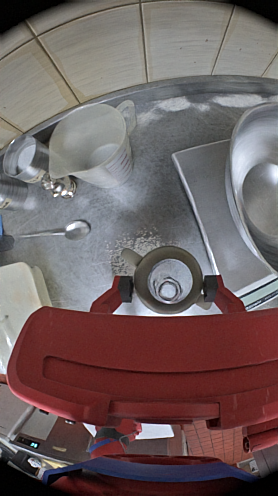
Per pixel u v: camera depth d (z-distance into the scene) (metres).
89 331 0.104
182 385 0.076
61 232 0.364
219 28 0.142
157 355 0.090
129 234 0.369
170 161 0.352
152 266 0.156
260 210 0.254
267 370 0.072
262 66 0.229
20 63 0.137
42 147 0.274
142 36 0.163
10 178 0.311
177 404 0.057
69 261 0.381
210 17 0.120
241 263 0.265
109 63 0.213
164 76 0.279
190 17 0.124
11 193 0.317
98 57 0.191
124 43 0.172
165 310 0.151
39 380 0.073
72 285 0.385
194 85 0.295
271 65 0.219
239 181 0.245
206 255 0.365
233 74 0.274
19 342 0.089
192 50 0.204
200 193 0.260
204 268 0.367
